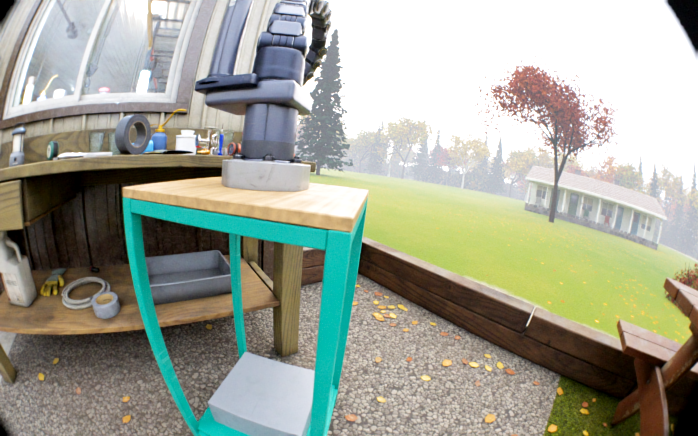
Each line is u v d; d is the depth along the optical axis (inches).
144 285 13.29
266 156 14.71
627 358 18.30
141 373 26.37
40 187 14.01
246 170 14.37
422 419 28.06
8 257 10.80
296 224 10.12
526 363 37.61
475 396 31.51
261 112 14.64
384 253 72.31
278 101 14.11
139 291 13.02
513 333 42.16
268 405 20.31
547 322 35.97
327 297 10.56
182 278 37.86
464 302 52.48
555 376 31.41
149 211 11.43
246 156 15.49
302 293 64.15
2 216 7.17
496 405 28.54
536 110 369.25
